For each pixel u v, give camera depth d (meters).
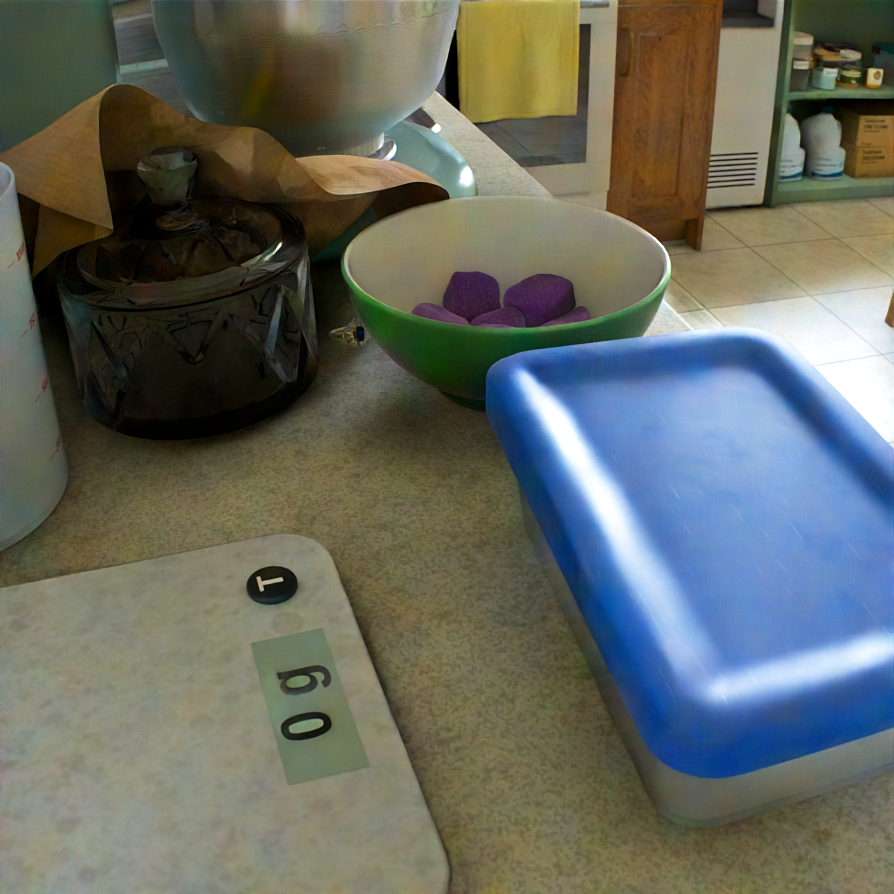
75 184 0.378
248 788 0.271
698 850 0.270
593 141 2.472
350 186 0.455
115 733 0.286
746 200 3.052
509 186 0.706
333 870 0.249
